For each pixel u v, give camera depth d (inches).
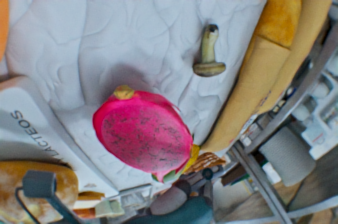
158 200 4.59
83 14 2.78
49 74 3.44
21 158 4.18
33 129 3.66
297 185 17.79
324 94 10.13
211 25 4.15
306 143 16.57
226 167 24.84
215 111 9.99
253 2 4.14
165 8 3.62
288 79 7.45
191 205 4.36
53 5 2.16
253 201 30.07
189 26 4.41
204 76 5.24
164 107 4.05
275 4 3.89
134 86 5.47
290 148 13.92
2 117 2.63
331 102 48.04
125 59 4.45
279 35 4.47
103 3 2.81
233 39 5.54
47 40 2.72
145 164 5.95
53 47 2.96
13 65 2.49
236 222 22.51
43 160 5.00
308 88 9.65
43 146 4.43
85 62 3.85
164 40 4.50
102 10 2.94
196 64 5.56
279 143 15.16
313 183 13.14
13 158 3.90
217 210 174.97
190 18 4.17
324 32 72.57
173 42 4.69
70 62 3.58
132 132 4.63
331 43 6.13
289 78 7.38
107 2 2.83
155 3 3.39
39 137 4.03
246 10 4.42
